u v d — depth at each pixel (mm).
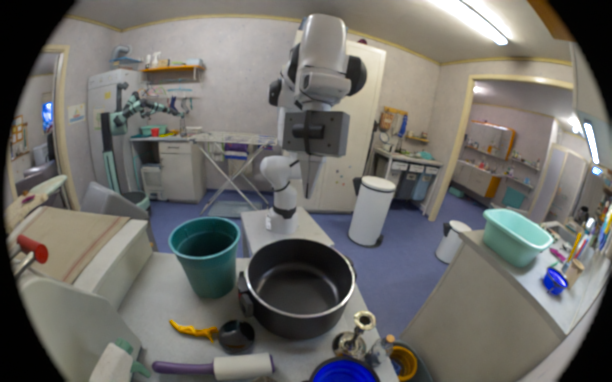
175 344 295
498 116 3354
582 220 1157
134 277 403
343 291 467
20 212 288
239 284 364
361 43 1834
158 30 1656
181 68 1845
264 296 447
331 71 297
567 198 2188
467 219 3062
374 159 2983
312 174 371
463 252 675
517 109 2805
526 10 478
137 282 399
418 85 2564
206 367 252
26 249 72
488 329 478
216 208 2358
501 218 690
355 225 2045
